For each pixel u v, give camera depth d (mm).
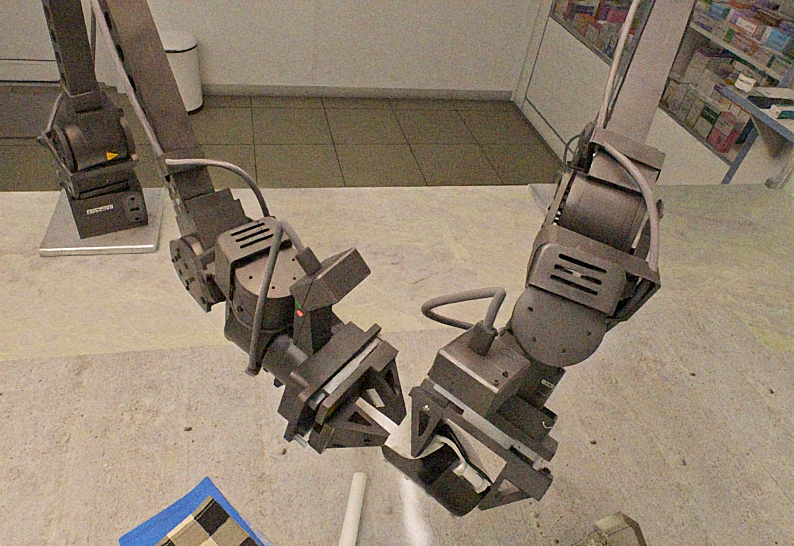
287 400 457
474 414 407
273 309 434
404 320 801
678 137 2245
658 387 767
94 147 720
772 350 854
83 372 667
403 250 918
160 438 617
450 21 3175
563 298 355
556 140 3134
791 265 1033
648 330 850
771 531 629
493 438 400
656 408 739
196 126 2864
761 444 717
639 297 398
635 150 422
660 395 757
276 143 2839
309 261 395
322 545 555
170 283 795
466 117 3342
